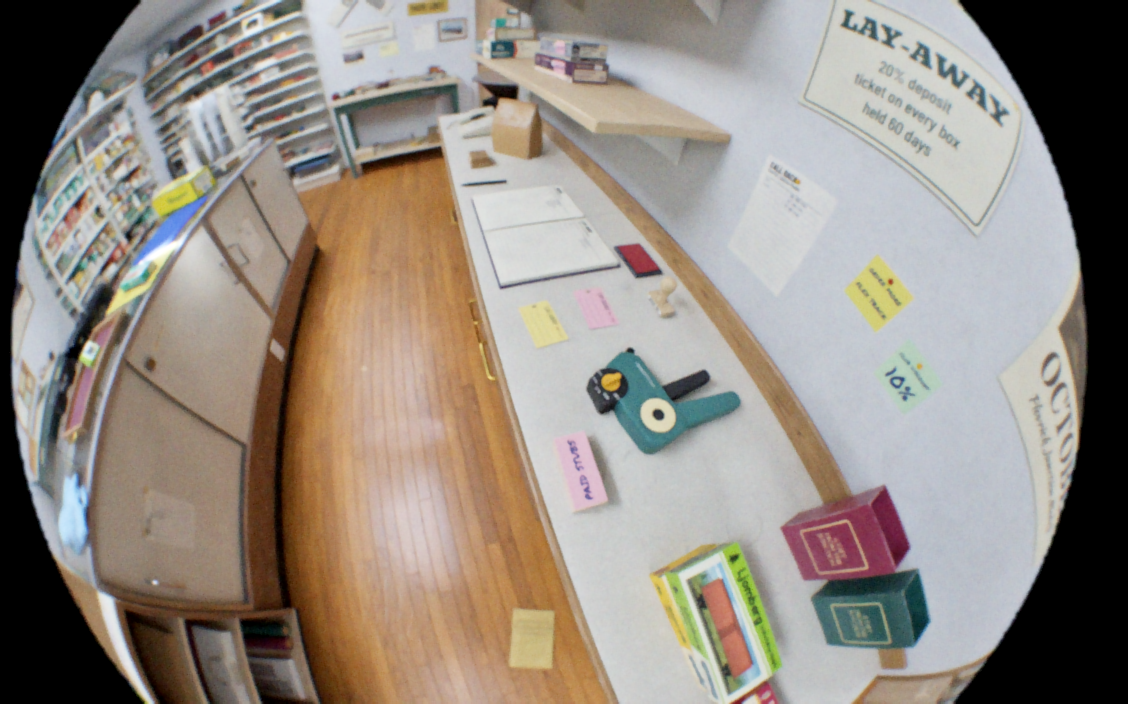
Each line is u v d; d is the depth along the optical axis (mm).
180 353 664
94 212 680
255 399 1059
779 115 332
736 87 377
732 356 547
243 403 975
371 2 1700
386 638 826
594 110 406
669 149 553
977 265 142
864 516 231
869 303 297
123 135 732
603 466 423
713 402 446
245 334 1070
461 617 914
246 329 1081
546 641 875
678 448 442
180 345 668
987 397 144
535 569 1042
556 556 351
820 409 404
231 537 685
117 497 284
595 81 564
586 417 466
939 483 203
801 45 238
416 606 919
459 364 1553
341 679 682
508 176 912
